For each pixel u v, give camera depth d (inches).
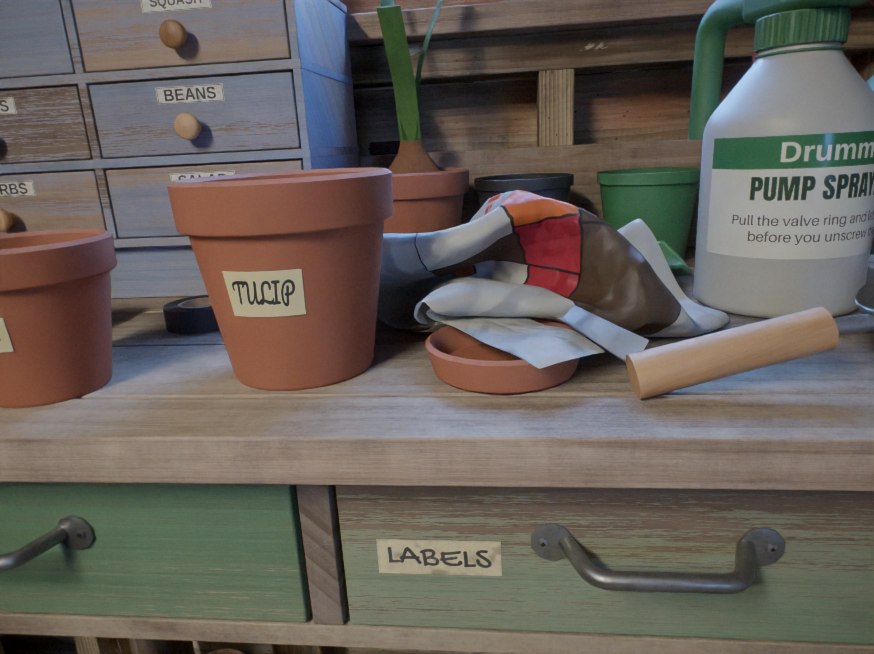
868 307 14.34
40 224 25.59
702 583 12.90
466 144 35.16
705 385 14.41
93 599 16.69
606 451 12.25
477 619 15.56
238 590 16.09
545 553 14.70
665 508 14.15
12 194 25.34
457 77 31.44
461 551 15.02
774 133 17.51
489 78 32.93
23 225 25.69
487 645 15.75
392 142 35.54
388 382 15.64
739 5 20.15
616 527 14.42
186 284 26.12
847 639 14.60
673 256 24.70
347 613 16.53
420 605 15.62
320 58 25.11
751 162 18.06
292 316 14.57
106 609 16.74
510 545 14.85
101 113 24.03
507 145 34.95
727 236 19.10
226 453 13.19
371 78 31.27
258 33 22.60
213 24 22.67
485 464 12.61
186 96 23.49
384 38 25.21
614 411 13.32
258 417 13.99
